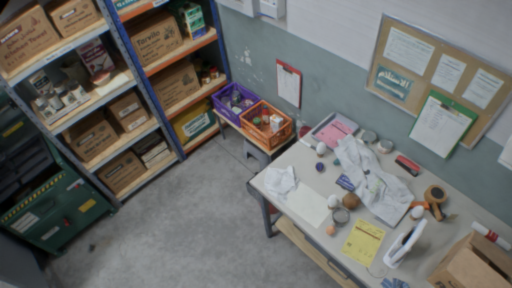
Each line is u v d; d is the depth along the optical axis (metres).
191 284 2.060
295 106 2.076
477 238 1.075
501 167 1.168
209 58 2.592
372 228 1.345
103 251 2.221
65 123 1.651
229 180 2.558
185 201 2.455
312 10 1.401
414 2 1.012
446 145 1.292
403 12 1.072
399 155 1.528
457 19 0.936
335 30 1.383
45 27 1.289
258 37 1.868
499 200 1.277
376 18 1.178
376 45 1.247
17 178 1.644
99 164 2.023
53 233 2.023
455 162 1.350
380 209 1.379
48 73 1.788
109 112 2.298
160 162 2.554
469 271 1.005
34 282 1.695
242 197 2.454
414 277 1.208
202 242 2.240
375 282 1.207
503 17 0.811
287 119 2.275
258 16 1.728
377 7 1.140
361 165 1.527
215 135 2.870
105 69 1.808
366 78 1.415
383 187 1.418
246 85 2.412
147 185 2.564
